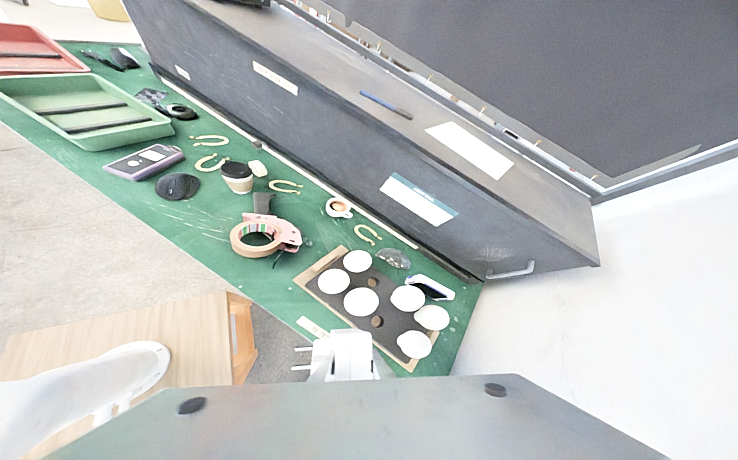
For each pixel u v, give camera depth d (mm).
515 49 427
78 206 1007
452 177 397
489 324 548
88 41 693
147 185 485
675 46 340
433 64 517
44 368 377
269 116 561
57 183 1033
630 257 427
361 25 536
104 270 905
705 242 356
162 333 455
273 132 604
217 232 478
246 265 458
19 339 386
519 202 410
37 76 495
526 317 485
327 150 541
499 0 397
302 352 974
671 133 403
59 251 891
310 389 64
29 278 816
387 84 540
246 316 879
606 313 374
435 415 51
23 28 575
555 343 393
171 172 524
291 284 467
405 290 436
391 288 513
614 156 470
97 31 733
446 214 478
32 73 505
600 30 363
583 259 381
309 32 568
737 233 335
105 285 878
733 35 309
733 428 209
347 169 542
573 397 313
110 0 749
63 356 392
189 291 963
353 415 51
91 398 273
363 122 414
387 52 548
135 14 540
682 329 290
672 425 234
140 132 523
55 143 470
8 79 470
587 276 461
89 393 269
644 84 382
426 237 580
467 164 429
